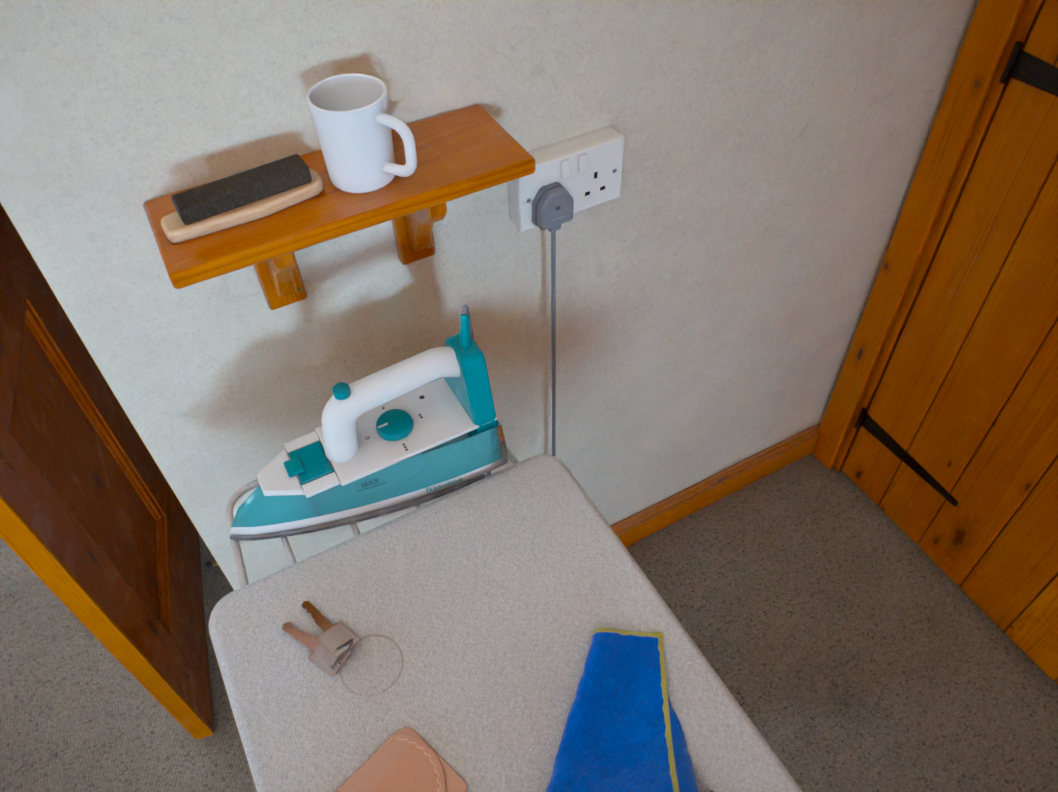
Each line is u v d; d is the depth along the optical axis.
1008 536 1.492
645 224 1.131
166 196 0.766
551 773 0.631
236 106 0.749
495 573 0.752
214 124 0.750
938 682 1.543
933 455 1.592
